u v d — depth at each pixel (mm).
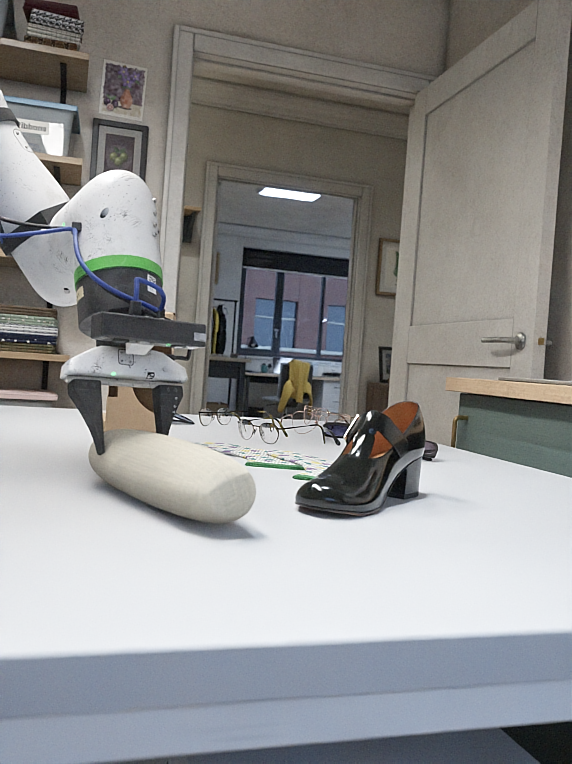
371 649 417
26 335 2356
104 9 2664
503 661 443
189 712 398
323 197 7413
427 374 2772
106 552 555
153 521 669
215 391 9306
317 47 2901
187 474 640
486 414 1670
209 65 2849
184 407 4615
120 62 2686
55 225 894
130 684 378
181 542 601
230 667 393
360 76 2936
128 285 817
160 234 2738
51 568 505
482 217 2446
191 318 4606
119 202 846
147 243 850
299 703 416
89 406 784
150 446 719
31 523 629
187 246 4581
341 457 812
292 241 9508
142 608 439
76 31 2381
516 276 2225
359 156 4886
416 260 2932
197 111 4566
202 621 425
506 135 2332
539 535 728
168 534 625
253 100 4626
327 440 1513
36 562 517
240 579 511
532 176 2156
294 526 690
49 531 606
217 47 2767
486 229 2416
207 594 474
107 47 2672
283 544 618
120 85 2690
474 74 2541
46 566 509
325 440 1510
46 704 366
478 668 438
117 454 755
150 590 474
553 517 830
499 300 2310
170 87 2728
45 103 2353
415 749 735
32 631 392
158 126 2736
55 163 2356
